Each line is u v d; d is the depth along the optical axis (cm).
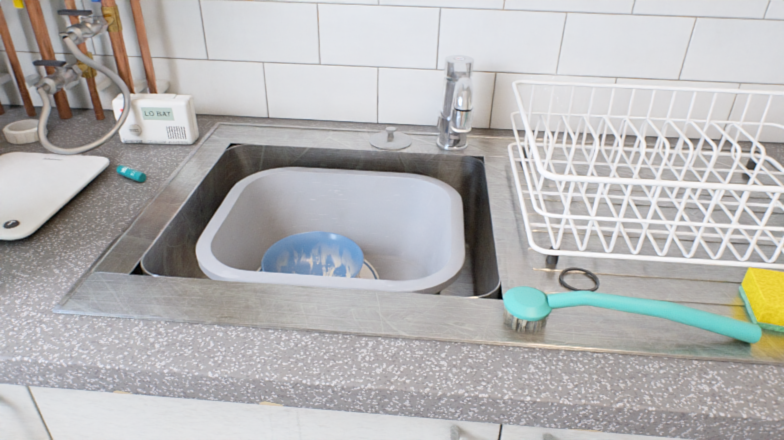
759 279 60.8
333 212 93.9
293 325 57.7
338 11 94.2
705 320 55.8
